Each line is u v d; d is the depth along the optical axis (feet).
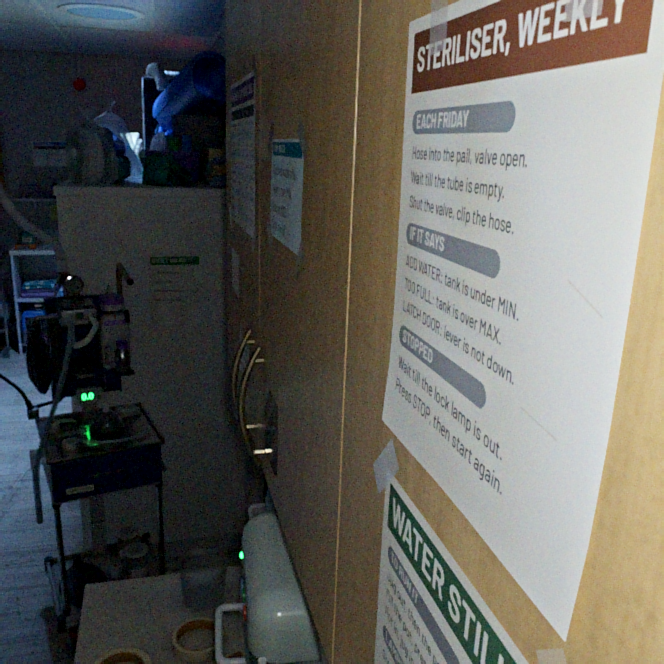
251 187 2.913
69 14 12.378
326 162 1.645
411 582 1.168
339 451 1.625
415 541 1.142
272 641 2.578
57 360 7.946
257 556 2.890
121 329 8.008
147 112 12.298
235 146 3.422
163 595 4.509
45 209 18.996
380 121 1.245
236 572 4.785
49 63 18.012
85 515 9.289
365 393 1.401
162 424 9.218
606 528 0.647
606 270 0.629
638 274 0.591
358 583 1.505
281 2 2.125
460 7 0.902
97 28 14.146
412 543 1.156
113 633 4.139
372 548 1.392
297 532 2.188
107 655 3.873
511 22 0.778
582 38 0.649
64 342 8.181
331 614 1.769
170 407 9.181
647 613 0.594
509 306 0.809
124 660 3.906
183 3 11.296
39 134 18.427
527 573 0.774
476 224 0.884
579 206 0.666
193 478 9.561
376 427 1.337
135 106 18.871
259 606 2.606
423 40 1.025
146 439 7.722
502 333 0.828
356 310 1.442
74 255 8.312
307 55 1.801
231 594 4.547
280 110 2.206
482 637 0.908
